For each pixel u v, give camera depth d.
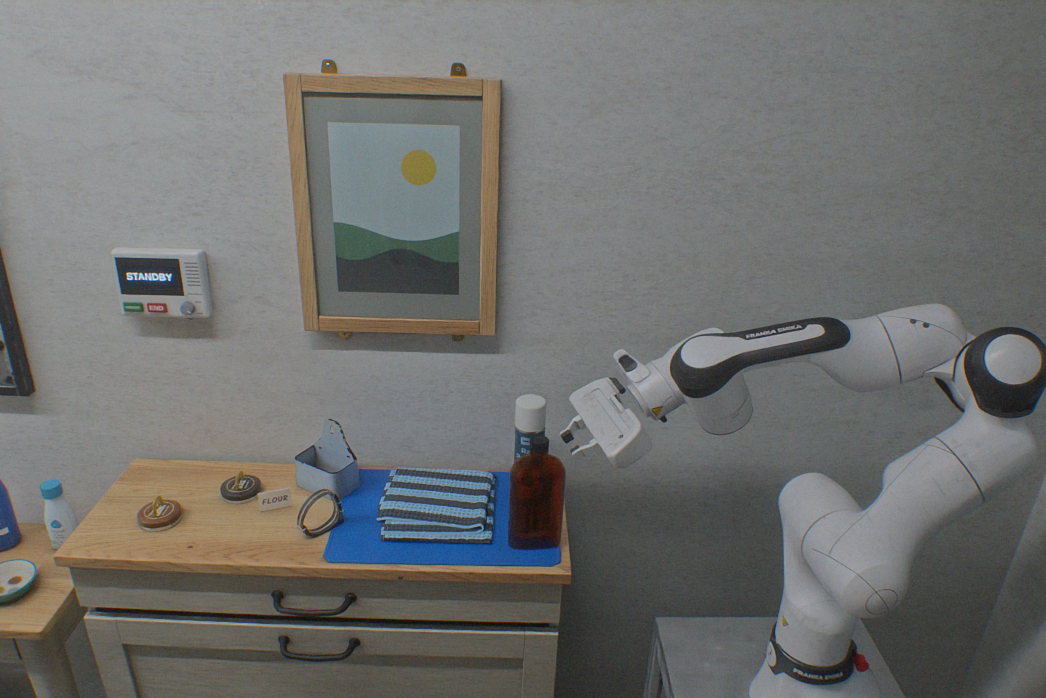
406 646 1.317
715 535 1.610
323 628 1.300
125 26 1.192
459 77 1.207
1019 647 1.606
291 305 1.391
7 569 1.410
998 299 1.392
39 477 1.546
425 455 1.524
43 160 1.279
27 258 1.351
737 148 1.278
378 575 1.235
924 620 1.717
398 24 1.196
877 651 1.294
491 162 1.260
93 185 1.297
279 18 1.191
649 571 1.649
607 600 1.682
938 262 1.362
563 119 1.258
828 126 1.263
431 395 1.469
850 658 1.111
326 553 1.258
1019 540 1.625
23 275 1.364
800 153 1.281
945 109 1.250
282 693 1.376
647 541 1.615
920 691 1.814
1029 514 1.596
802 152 1.281
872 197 1.313
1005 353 0.944
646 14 1.191
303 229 1.305
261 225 1.329
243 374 1.449
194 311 1.361
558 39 1.207
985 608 1.705
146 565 1.228
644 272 1.368
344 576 1.236
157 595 1.270
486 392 1.467
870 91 1.239
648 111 1.253
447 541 1.291
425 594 1.268
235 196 1.308
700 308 1.397
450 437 1.507
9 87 1.228
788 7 1.186
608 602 1.685
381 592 1.266
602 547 1.621
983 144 1.274
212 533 1.296
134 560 1.224
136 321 1.403
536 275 1.370
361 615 1.287
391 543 1.289
